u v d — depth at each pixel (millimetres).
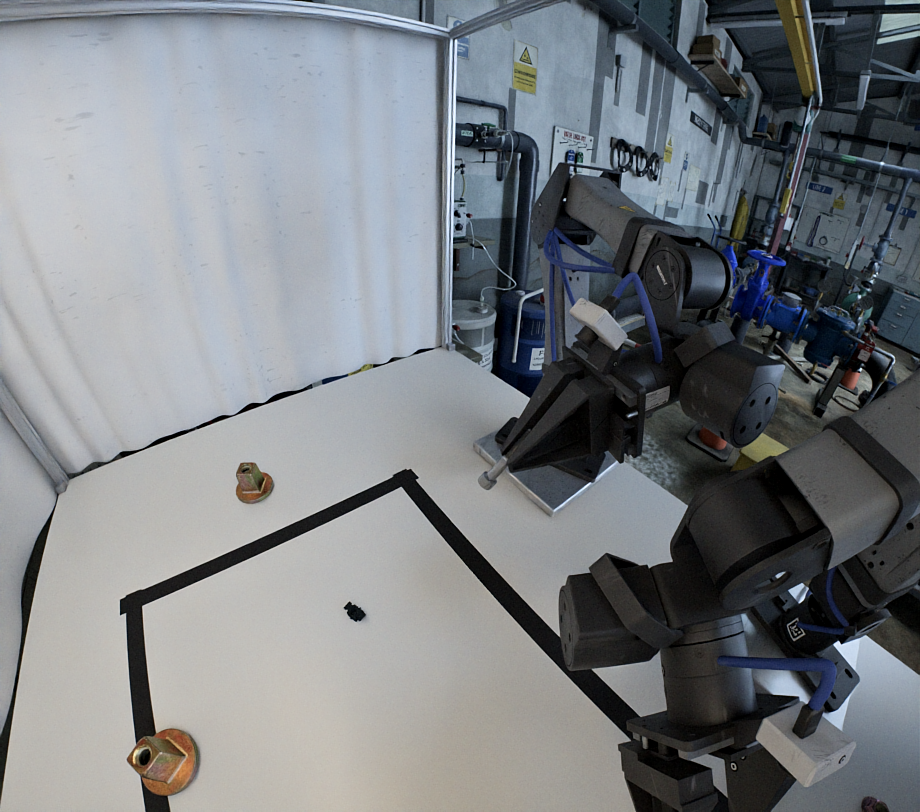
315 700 296
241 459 588
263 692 294
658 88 2296
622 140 2320
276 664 322
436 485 564
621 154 2435
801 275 5179
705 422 250
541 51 1577
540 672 332
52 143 292
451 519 510
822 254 4714
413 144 655
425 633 370
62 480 472
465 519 510
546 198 429
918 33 1592
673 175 3070
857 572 216
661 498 539
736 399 217
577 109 1954
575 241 463
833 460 132
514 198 2049
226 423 671
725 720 143
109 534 421
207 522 470
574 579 208
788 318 2066
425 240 792
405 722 287
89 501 465
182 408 622
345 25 449
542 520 510
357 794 226
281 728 267
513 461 300
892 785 160
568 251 449
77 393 472
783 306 2066
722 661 161
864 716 221
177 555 416
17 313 352
